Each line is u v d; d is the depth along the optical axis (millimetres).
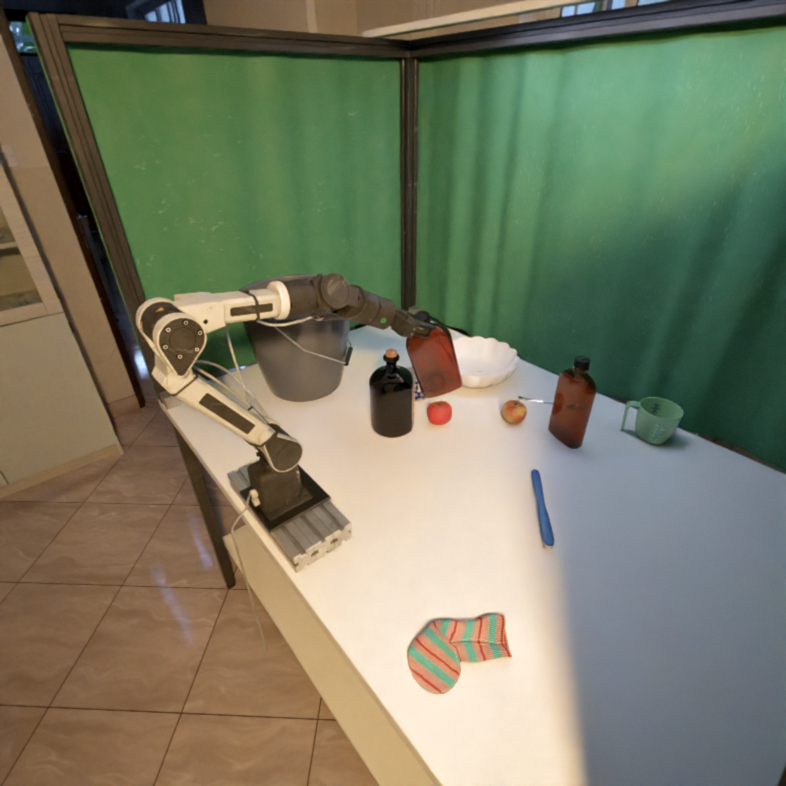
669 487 947
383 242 1567
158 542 1879
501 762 559
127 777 1223
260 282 1256
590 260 1154
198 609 1626
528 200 1234
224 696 1386
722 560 796
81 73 916
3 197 1669
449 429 1126
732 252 924
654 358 1117
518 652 670
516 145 1195
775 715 596
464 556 812
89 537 1907
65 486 2166
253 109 1152
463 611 725
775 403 963
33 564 1799
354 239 1505
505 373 1222
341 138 1326
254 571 1489
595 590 752
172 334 578
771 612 715
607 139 1026
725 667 647
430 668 650
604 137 1029
